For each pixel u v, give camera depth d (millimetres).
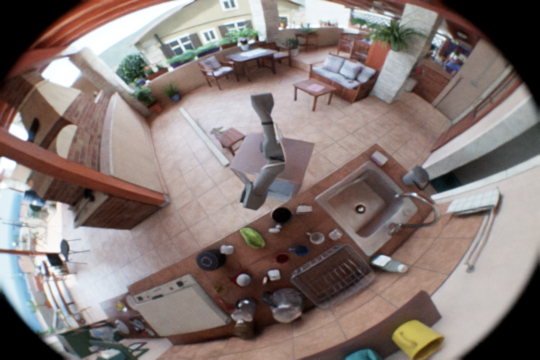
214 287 647
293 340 344
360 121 1947
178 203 1833
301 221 734
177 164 2135
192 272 696
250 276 664
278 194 1564
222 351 367
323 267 617
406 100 2051
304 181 1731
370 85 2017
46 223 2306
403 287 330
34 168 367
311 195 773
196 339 510
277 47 2785
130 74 8115
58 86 621
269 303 482
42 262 937
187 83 3049
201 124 2676
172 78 2683
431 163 1299
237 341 446
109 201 1132
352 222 838
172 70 2475
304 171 843
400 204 705
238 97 2854
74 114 917
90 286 1460
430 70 1339
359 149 1787
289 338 367
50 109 574
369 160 797
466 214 342
